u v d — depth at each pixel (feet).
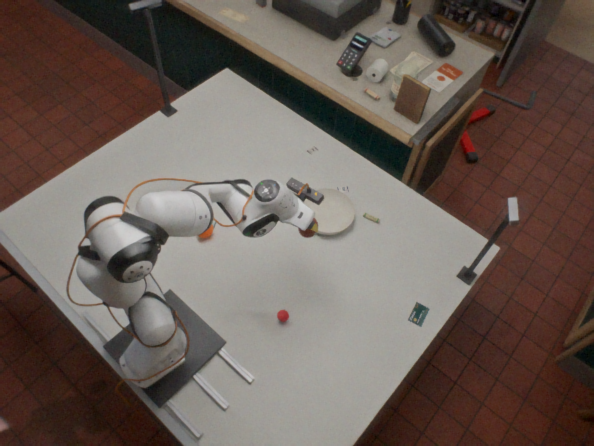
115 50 11.574
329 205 6.547
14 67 11.407
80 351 7.632
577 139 10.933
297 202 4.524
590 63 12.604
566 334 8.196
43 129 10.308
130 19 10.154
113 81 11.276
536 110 11.423
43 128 10.324
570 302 8.550
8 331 7.753
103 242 3.341
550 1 10.562
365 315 5.689
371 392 5.182
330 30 7.599
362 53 6.963
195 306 5.649
